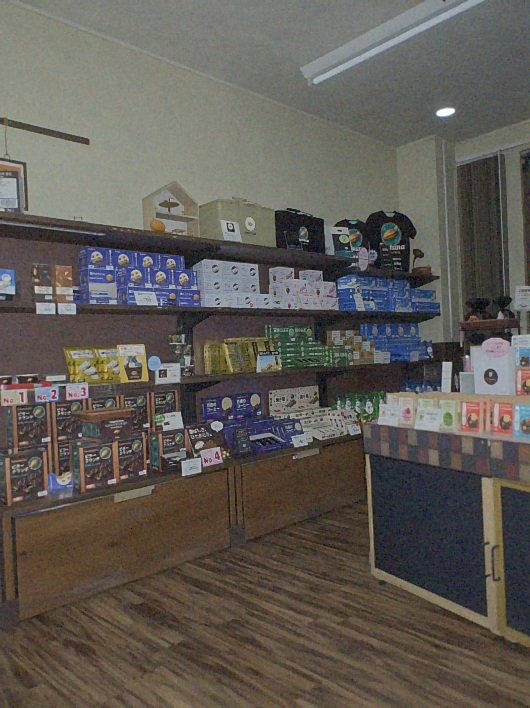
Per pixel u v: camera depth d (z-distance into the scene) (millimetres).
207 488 2877
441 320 4663
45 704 1692
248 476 3072
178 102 3326
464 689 1672
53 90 2804
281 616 2185
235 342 3274
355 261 3800
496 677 1725
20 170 2666
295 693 1690
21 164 2664
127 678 1810
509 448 1826
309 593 2380
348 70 3501
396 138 4687
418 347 4502
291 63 3384
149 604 2344
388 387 4702
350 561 2715
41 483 2346
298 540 3049
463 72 3595
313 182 4145
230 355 3222
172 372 2811
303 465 3377
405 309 4285
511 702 1603
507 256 4410
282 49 3222
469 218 4581
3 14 2647
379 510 2387
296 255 3444
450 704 1606
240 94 3668
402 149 4867
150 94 3194
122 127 3065
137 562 2588
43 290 2436
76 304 2525
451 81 3711
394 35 3039
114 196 3021
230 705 1647
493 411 1988
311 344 3817
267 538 3104
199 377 2953
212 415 3336
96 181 2951
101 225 2519
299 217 3524
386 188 4795
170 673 1827
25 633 2142
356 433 3711
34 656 1971
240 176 3649
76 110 2885
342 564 2682
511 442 1820
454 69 3550
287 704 1640
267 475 3170
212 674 1811
